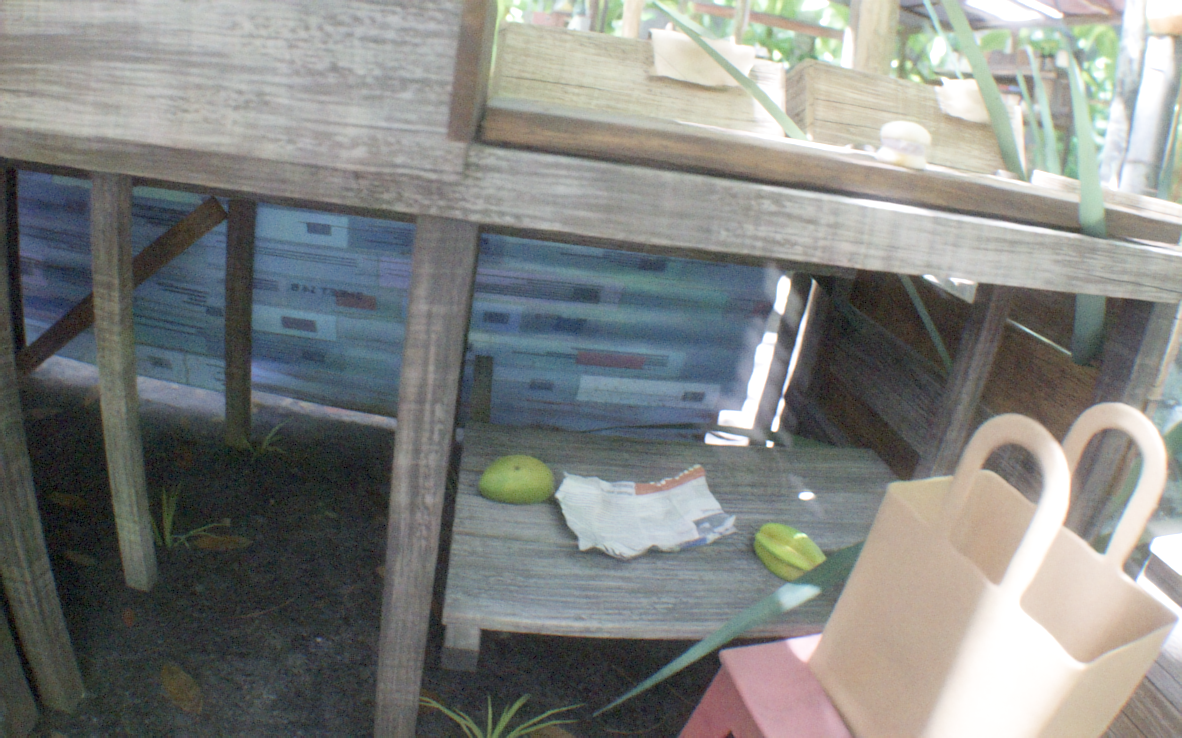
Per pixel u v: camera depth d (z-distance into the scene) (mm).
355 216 1467
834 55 8349
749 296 1479
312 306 1538
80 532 1070
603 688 923
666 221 536
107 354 883
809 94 854
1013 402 805
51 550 1000
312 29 483
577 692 912
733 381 1552
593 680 939
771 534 787
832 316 1339
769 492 968
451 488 1426
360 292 1513
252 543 1165
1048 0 3934
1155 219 542
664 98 861
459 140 496
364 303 1523
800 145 657
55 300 1568
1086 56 13147
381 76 488
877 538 474
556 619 670
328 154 500
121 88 493
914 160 551
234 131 498
